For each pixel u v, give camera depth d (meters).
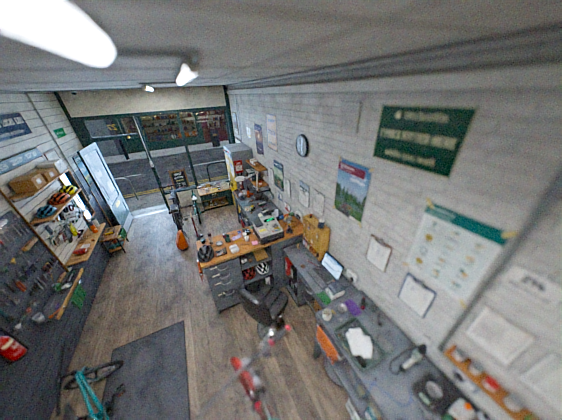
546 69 0.796
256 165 4.220
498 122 0.984
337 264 2.439
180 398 2.281
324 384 2.330
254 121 4.046
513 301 1.107
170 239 4.800
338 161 2.097
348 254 2.349
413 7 0.493
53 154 3.465
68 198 3.187
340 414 2.113
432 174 1.308
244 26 0.565
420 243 1.504
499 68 0.938
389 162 1.569
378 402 1.476
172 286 3.620
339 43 0.863
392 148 1.512
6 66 0.995
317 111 2.196
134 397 2.309
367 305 2.124
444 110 1.164
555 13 0.616
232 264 2.754
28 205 2.658
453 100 1.118
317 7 0.459
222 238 3.002
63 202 3.048
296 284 3.030
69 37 0.345
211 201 6.054
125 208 5.386
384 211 1.731
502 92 0.949
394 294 1.871
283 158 3.268
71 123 4.321
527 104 0.891
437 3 0.463
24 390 2.026
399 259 1.718
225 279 2.826
